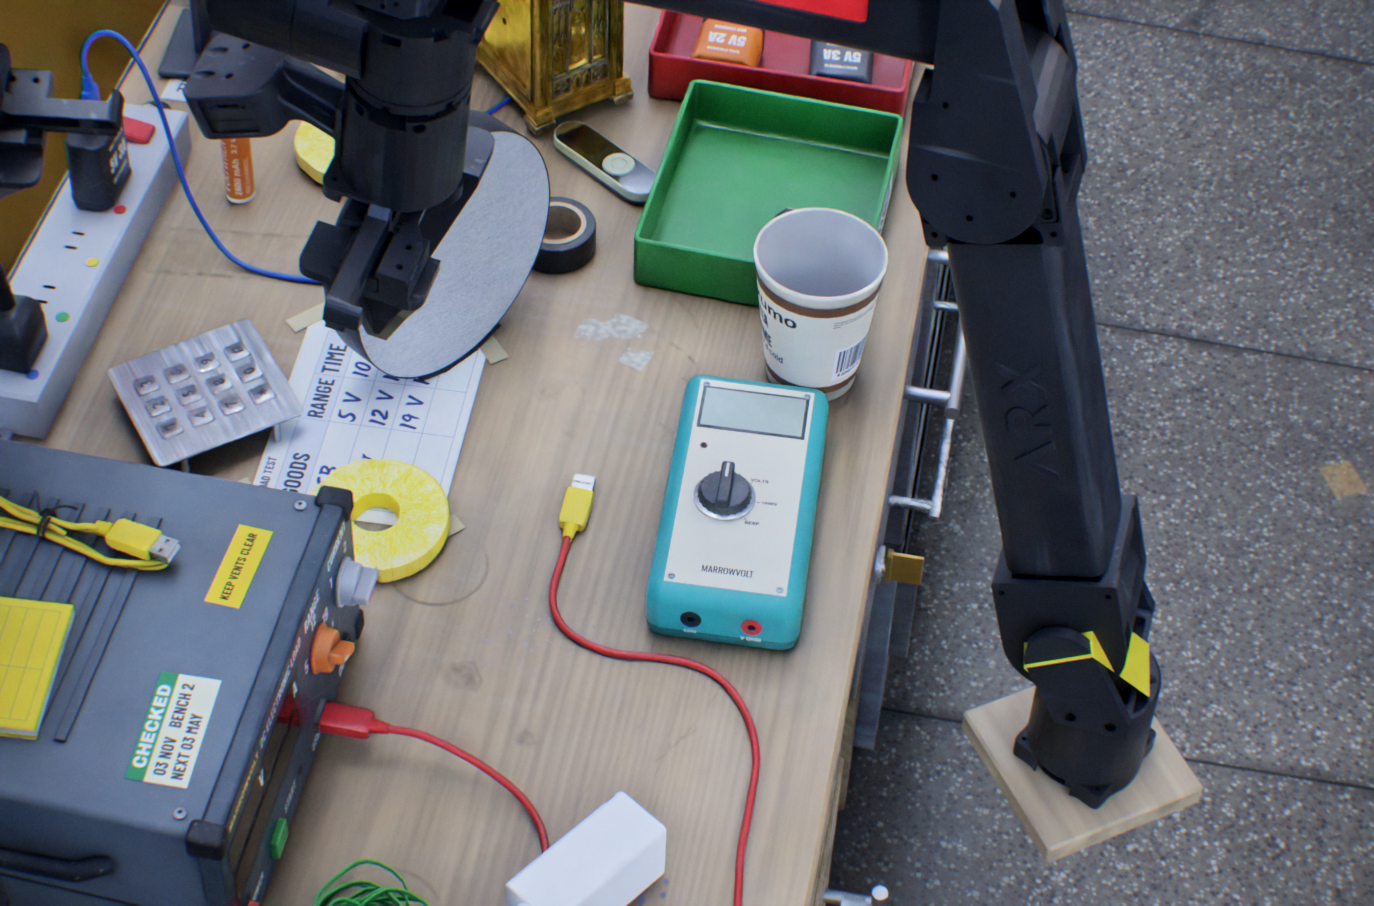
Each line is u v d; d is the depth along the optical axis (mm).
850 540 1343
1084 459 1069
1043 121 965
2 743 1099
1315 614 2527
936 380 2753
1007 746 1231
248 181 1515
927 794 2353
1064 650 1127
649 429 1397
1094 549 1101
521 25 1543
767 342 1401
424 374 1408
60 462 1224
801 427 1350
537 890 1131
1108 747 1182
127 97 1596
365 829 1198
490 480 1365
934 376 2616
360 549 1311
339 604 1218
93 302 1424
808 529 1303
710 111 1579
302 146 1542
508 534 1338
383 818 1203
